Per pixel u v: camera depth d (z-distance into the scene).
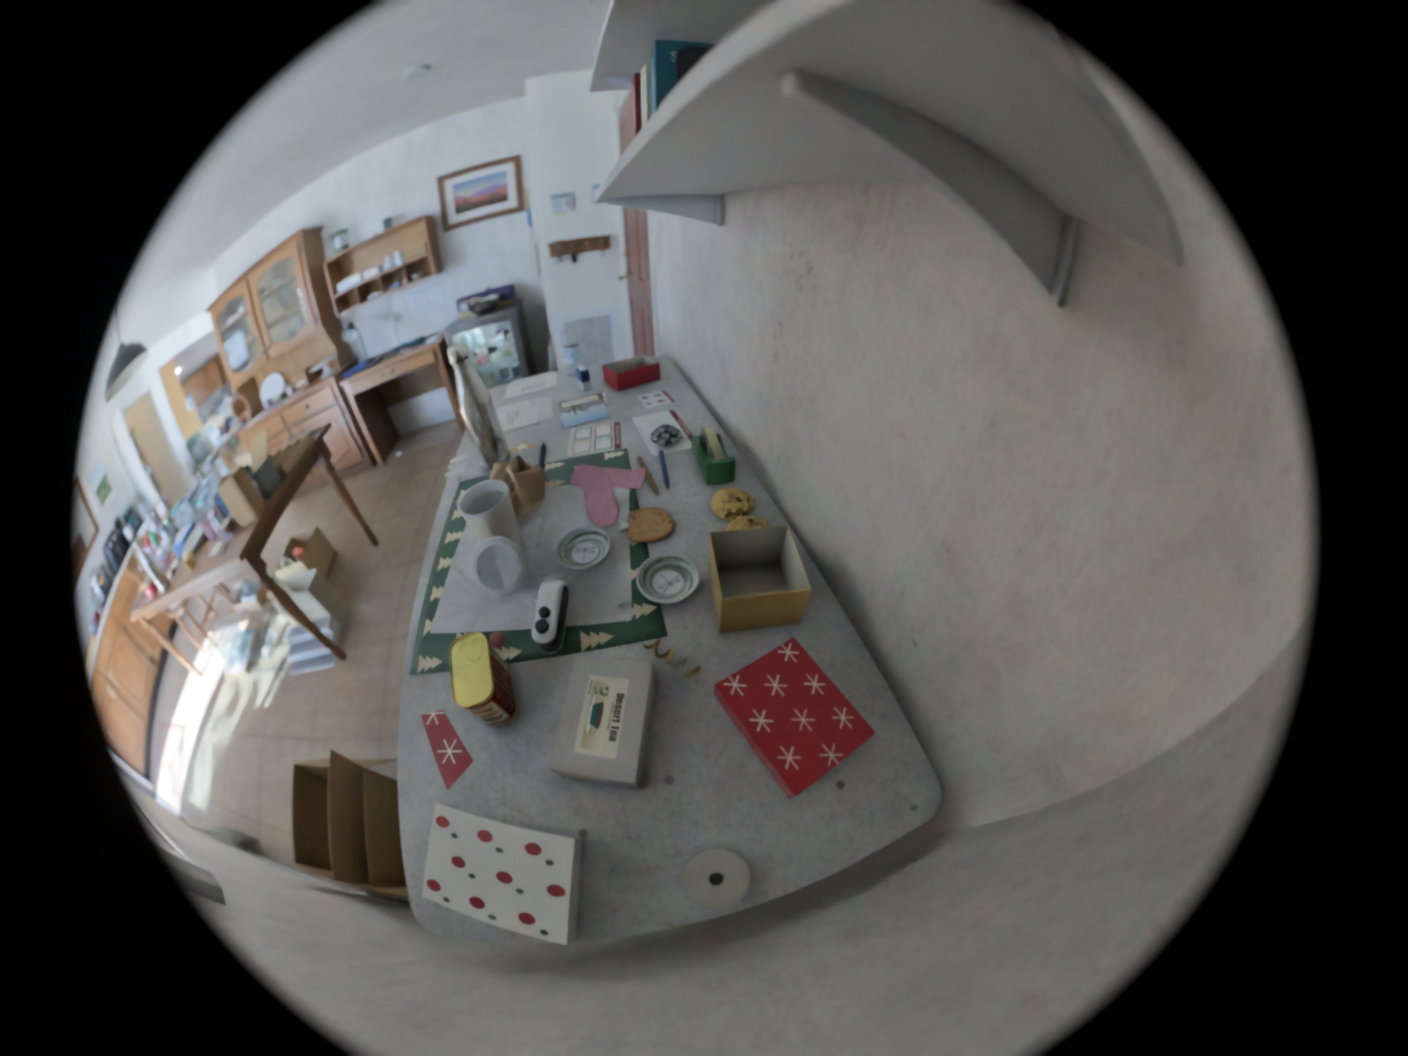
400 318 1.963
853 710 0.385
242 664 0.937
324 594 1.215
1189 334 0.059
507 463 0.774
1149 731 0.113
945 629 0.370
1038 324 0.182
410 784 0.347
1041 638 0.240
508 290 2.020
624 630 0.538
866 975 0.113
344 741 0.929
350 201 1.134
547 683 0.476
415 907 0.223
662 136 0.161
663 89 0.255
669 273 1.103
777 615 0.517
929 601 0.392
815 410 0.547
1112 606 0.167
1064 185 0.064
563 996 0.152
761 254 0.545
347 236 1.318
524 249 2.005
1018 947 0.057
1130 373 0.120
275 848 0.458
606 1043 0.077
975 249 0.205
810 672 0.423
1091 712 0.178
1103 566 0.175
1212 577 0.075
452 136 1.168
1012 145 0.059
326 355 1.817
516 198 1.701
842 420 0.488
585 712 0.407
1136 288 0.086
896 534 0.433
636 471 0.795
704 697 0.467
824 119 0.109
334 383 1.728
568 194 1.574
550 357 2.324
